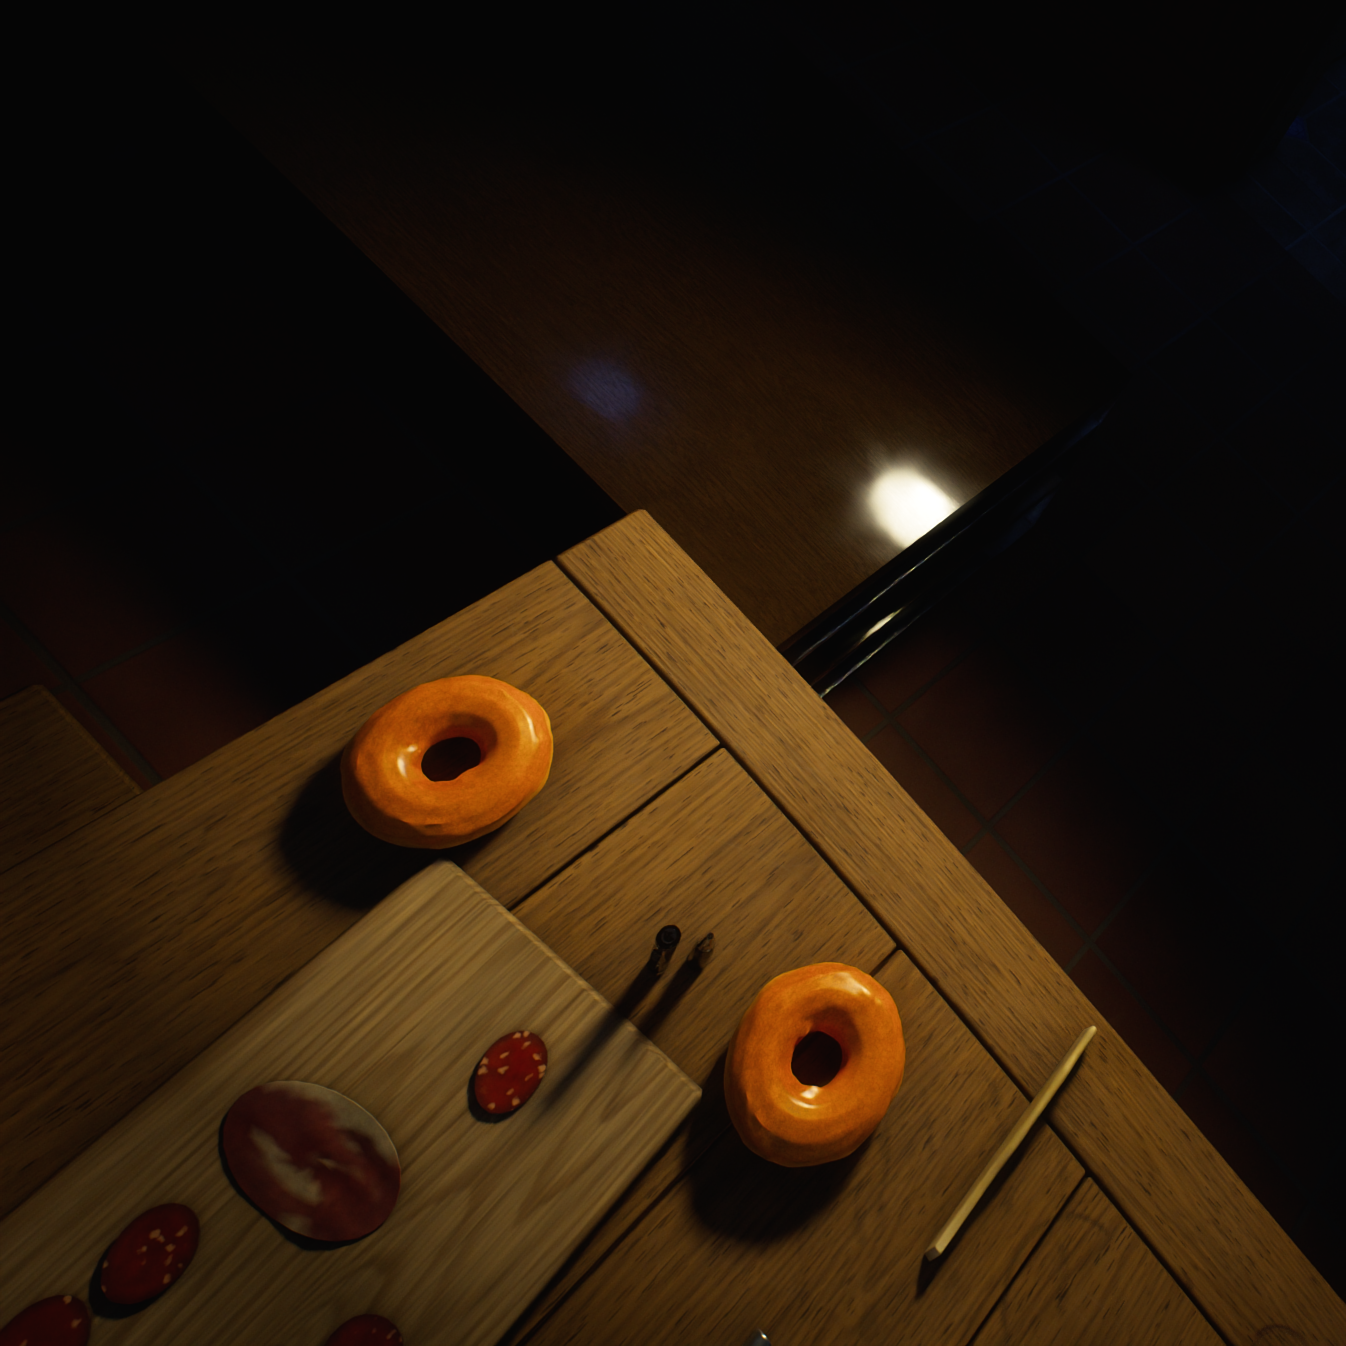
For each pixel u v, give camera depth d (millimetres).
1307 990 1691
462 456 1475
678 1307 680
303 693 1439
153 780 1354
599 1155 683
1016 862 1627
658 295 1359
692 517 1238
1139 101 2402
